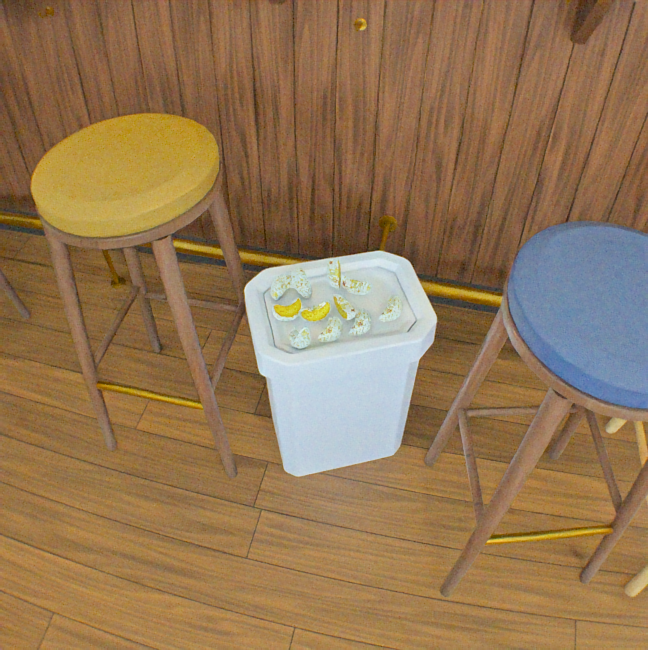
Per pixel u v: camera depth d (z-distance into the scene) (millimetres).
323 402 1131
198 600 1125
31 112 1505
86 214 819
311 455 1280
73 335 1074
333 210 1579
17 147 1607
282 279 1108
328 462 1327
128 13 1249
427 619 1127
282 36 1239
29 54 1366
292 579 1173
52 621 1057
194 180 885
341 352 1014
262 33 1241
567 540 1253
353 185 1498
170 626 1082
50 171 879
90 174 873
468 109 1285
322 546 1228
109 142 940
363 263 1177
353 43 1224
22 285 1714
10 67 1404
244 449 1382
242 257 1505
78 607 1085
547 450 1416
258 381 1521
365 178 1476
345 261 1172
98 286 1727
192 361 1062
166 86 1380
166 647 1051
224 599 1132
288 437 1215
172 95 1397
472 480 1043
